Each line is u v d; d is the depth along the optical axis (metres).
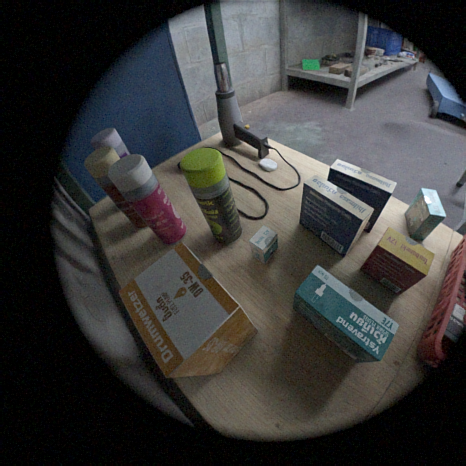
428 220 0.358
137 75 0.503
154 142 0.658
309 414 0.237
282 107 1.359
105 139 0.373
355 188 0.372
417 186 0.801
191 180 0.284
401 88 1.640
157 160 0.701
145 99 0.561
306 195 0.370
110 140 0.383
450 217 0.688
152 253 0.418
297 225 0.449
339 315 0.244
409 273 0.285
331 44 1.731
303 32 1.413
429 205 0.358
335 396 0.250
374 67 1.470
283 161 0.606
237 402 0.251
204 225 0.461
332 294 0.262
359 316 0.242
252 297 0.352
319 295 0.262
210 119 1.278
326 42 1.665
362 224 0.309
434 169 0.872
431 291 0.335
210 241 0.432
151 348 0.159
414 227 0.398
